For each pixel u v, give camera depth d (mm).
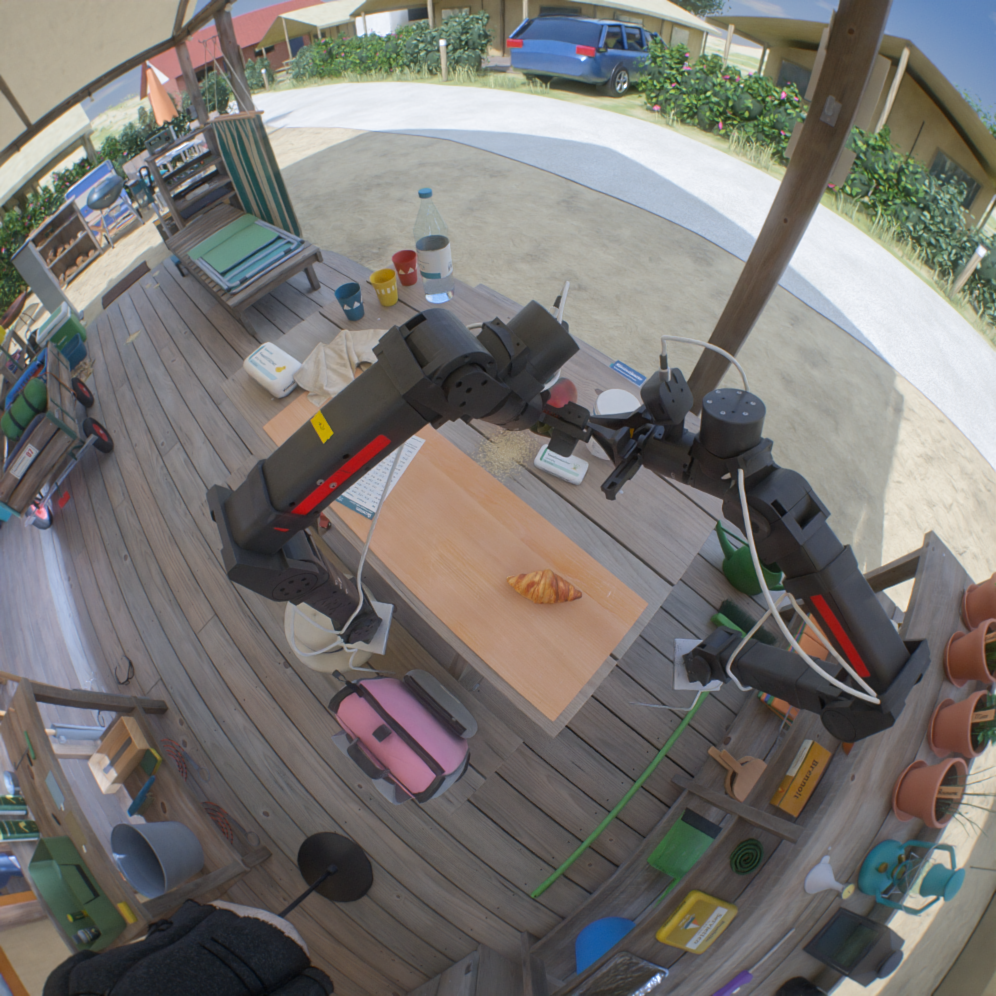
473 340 289
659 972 567
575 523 805
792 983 310
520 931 985
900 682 254
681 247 2474
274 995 324
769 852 708
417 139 3478
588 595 744
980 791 915
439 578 757
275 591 352
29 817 404
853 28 191
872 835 464
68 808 472
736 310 933
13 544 1514
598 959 627
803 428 1834
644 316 2125
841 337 2173
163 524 1597
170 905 500
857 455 1777
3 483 1086
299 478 290
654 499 827
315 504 319
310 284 2235
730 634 573
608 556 777
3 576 1415
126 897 401
